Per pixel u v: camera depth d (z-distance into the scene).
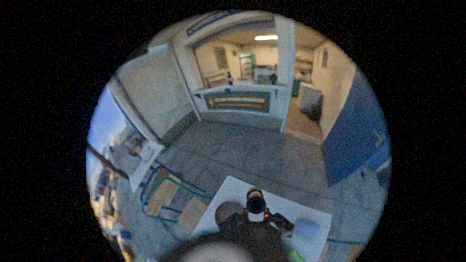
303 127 1.717
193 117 2.486
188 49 0.737
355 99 0.336
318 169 1.126
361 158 0.392
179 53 0.748
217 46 1.283
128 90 0.558
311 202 0.900
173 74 1.250
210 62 1.533
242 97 1.386
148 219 0.983
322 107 1.485
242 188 0.448
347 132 0.616
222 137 1.838
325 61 0.690
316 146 1.374
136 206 1.135
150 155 0.773
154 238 0.786
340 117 0.722
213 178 1.332
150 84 0.927
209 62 1.509
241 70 2.798
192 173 1.438
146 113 1.183
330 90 0.973
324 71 0.961
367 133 0.285
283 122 1.464
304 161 1.253
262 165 1.337
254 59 2.341
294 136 1.585
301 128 1.703
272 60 2.245
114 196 1.319
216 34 0.528
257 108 1.460
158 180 0.443
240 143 1.659
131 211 1.053
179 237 0.848
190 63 1.003
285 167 1.257
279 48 0.497
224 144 1.707
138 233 0.774
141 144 2.855
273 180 1.180
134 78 0.522
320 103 1.582
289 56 0.542
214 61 1.607
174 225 0.952
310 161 1.232
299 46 1.152
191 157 1.656
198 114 2.177
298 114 2.059
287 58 0.579
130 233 0.711
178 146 1.957
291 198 0.997
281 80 0.893
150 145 0.926
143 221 0.948
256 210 0.191
